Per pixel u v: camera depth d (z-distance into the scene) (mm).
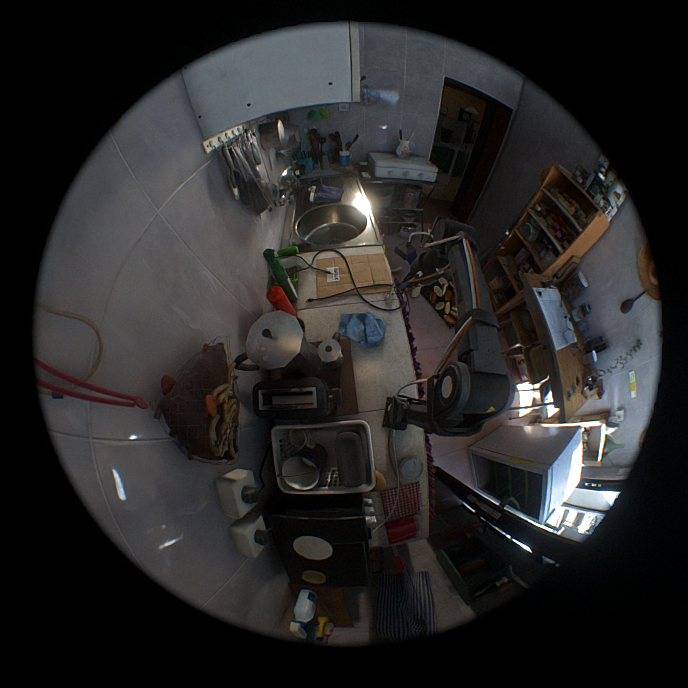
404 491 442
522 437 799
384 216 1655
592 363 559
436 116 724
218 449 181
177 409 151
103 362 80
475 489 989
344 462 359
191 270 256
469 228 250
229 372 261
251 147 346
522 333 1031
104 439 52
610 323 368
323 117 804
